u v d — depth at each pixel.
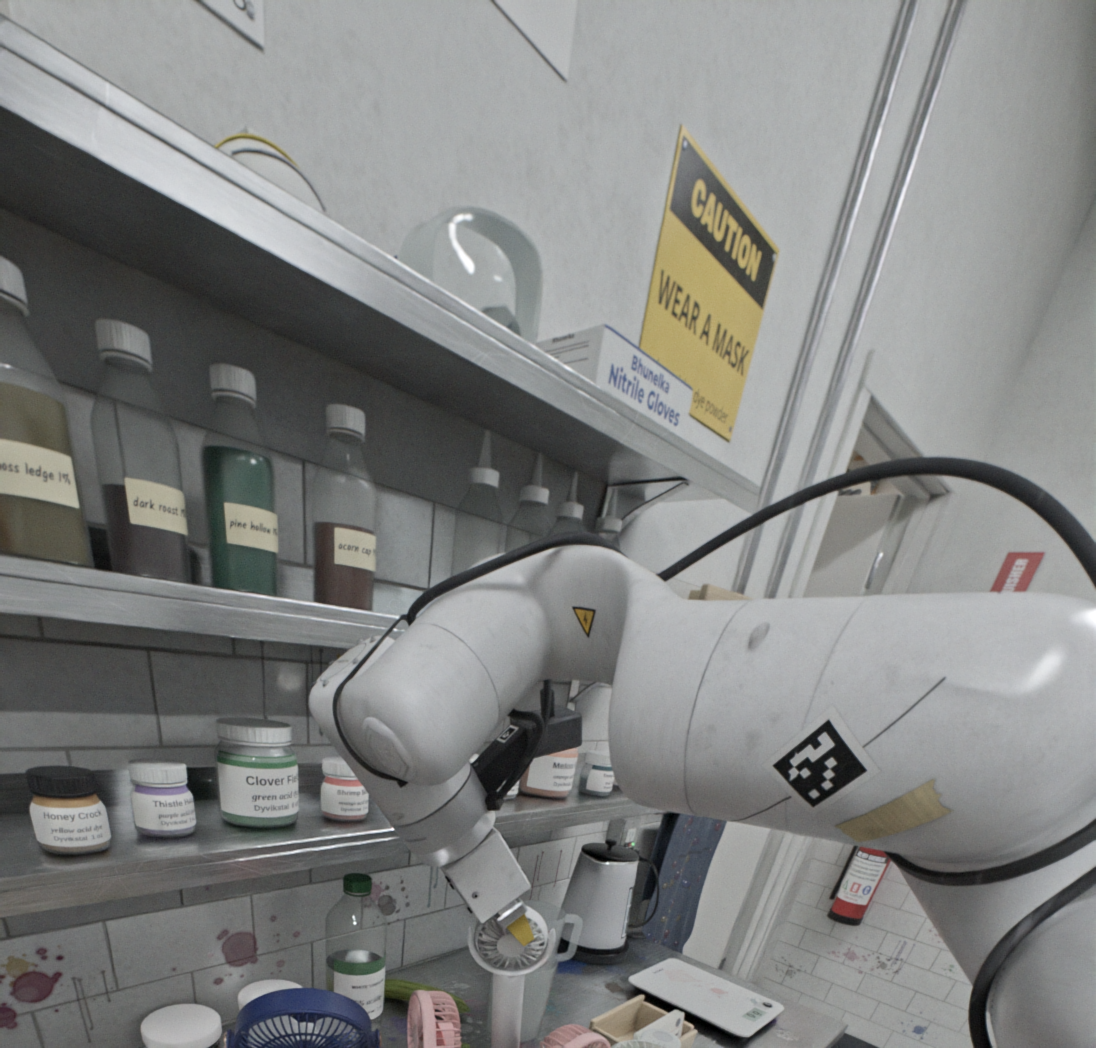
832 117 0.972
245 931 0.903
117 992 0.812
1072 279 1.782
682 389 0.800
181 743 0.727
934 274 1.354
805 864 2.676
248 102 0.535
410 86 0.605
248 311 0.576
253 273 0.512
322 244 0.455
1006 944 0.242
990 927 0.276
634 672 0.249
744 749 0.230
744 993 1.196
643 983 1.186
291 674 0.780
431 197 0.657
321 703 0.389
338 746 0.412
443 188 0.661
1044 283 1.740
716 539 0.299
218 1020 0.726
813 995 2.883
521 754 0.453
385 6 0.567
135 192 0.430
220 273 0.518
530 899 1.366
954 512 2.047
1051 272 1.739
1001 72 1.202
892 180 1.129
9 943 0.698
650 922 1.652
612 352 0.704
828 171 1.016
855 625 0.206
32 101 0.341
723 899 2.775
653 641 0.245
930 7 1.007
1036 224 1.560
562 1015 1.086
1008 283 1.599
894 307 1.308
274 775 0.664
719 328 1.004
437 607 0.339
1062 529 0.225
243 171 0.410
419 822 0.441
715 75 0.811
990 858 0.253
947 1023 2.536
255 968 0.944
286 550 0.711
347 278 0.474
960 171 1.254
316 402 0.670
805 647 0.213
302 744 0.834
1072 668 0.173
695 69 0.789
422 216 0.660
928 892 0.293
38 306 0.506
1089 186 1.663
